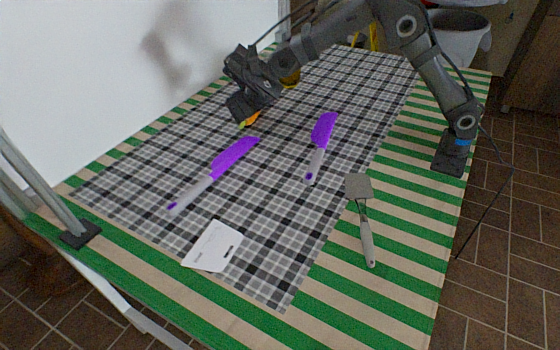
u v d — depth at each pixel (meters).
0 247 1.390
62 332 1.221
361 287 0.543
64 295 1.330
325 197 0.696
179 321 0.510
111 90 0.792
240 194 0.710
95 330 1.223
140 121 0.899
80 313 1.273
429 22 0.575
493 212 1.589
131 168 0.784
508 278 1.331
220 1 1.013
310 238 0.619
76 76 0.708
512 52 2.318
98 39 0.723
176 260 0.592
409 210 0.664
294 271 0.568
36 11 0.606
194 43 0.977
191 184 0.737
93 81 0.745
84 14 0.681
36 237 1.235
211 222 0.651
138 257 0.599
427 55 0.608
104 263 0.592
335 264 0.577
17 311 1.286
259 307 0.523
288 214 0.664
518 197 1.656
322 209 0.671
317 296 0.534
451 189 0.704
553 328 1.182
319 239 0.616
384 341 0.480
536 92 1.987
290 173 0.755
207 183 0.718
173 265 0.585
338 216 0.656
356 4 0.565
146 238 0.629
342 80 1.089
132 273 0.575
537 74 1.923
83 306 1.294
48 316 1.268
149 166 0.788
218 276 0.565
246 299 0.534
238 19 1.116
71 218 0.598
